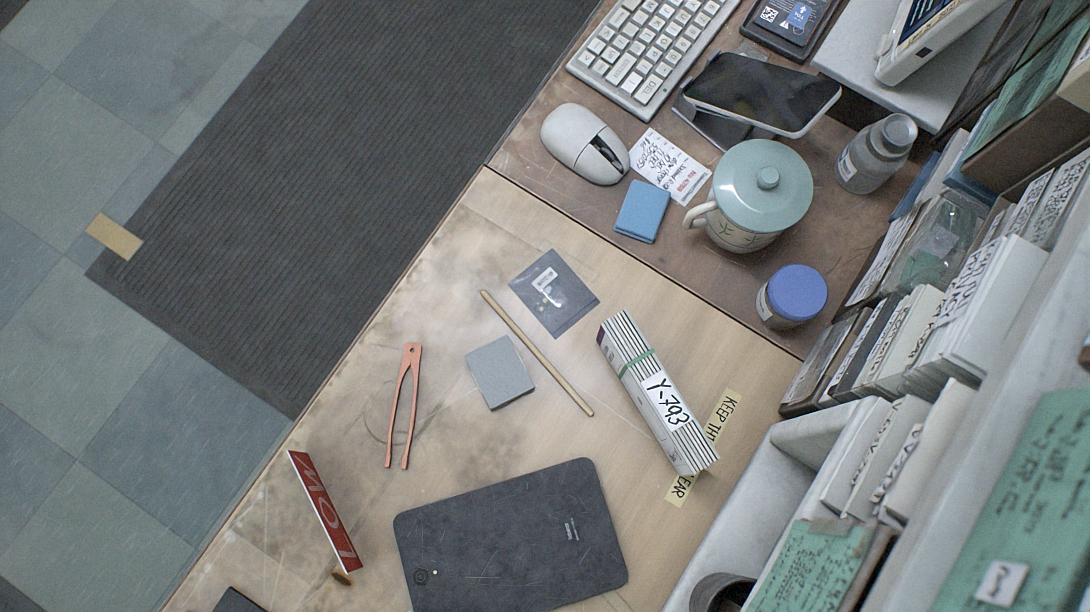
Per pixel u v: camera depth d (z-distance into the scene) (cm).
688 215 74.3
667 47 84.5
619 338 70.6
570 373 77.8
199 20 173.9
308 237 161.3
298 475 69.9
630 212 80.3
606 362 78.1
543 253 80.8
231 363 155.3
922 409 46.0
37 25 174.0
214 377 155.0
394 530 73.6
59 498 149.8
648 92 83.1
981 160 63.4
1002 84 70.2
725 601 68.9
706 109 79.6
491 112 167.4
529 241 81.1
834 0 87.0
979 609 28.4
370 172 164.4
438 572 72.7
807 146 83.3
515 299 79.7
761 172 70.0
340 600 73.1
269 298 158.2
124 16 174.3
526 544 73.2
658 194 80.7
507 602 72.0
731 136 83.2
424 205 162.6
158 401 154.0
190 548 147.4
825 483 50.9
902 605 31.5
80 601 145.3
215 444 151.9
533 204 82.1
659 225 81.4
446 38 171.8
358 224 161.9
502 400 76.0
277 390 153.9
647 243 80.9
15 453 151.9
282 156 165.5
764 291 75.6
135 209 163.5
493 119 167.1
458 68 169.9
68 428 152.9
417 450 76.2
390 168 164.6
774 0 86.5
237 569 73.8
